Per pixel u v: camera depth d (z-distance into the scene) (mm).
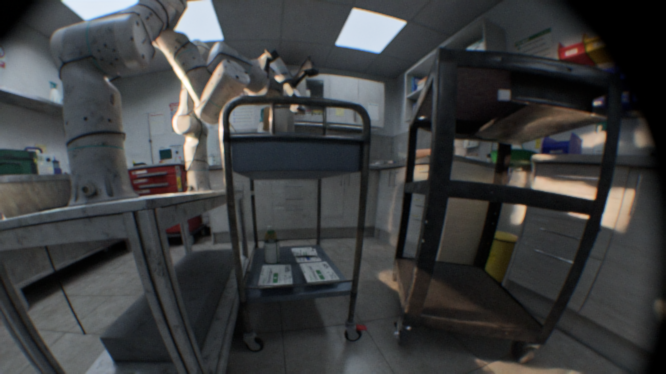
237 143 501
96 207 211
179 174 1857
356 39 1565
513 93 356
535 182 739
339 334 826
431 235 539
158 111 2041
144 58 292
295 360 694
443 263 1093
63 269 1345
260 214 2142
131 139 2092
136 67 295
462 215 1275
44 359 285
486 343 683
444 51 363
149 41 293
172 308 282
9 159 653
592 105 256
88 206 208
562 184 606
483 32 825
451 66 370
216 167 1872
